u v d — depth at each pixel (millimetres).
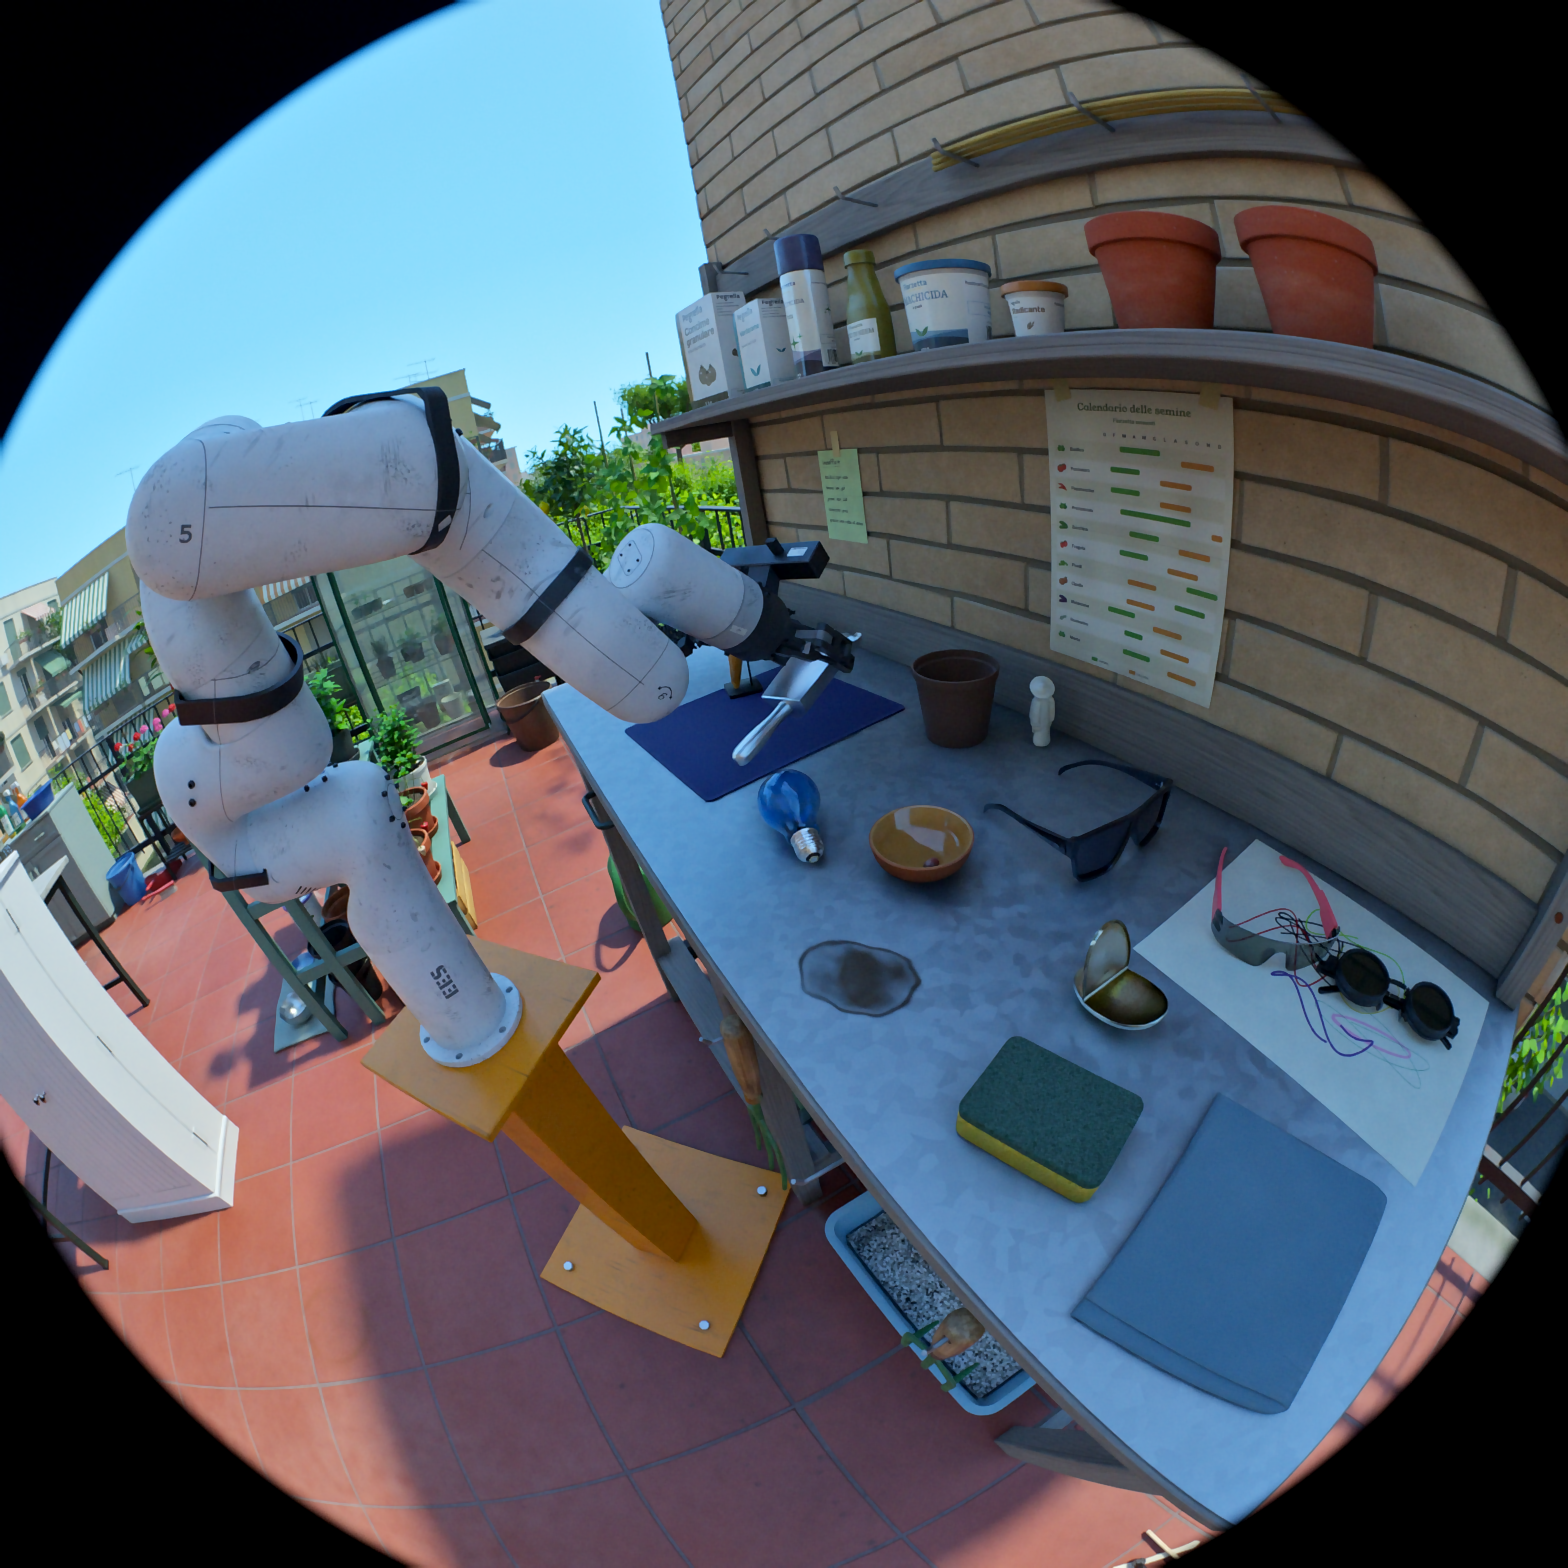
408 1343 732
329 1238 915
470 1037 534
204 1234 818
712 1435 630
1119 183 293
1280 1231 203
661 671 456
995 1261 251
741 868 566
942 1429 597
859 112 433
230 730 293
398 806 453
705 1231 975
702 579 487
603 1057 1373
